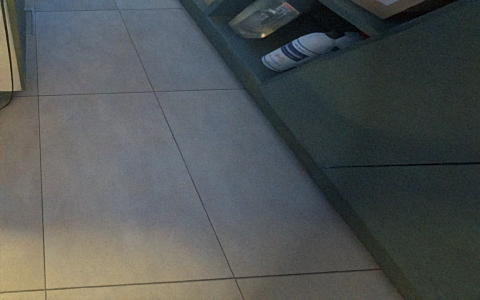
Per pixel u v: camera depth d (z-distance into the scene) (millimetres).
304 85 689
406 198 504
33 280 564
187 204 672
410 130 497
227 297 547
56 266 581
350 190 594
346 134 599
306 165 736
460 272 442
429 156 474
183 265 584
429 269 477
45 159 754
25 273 572
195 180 714
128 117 855
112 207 666
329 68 630
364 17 589
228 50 1019
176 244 611
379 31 553
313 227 637
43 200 677
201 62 1036
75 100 902
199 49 1090
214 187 702
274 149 779
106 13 1269
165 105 889
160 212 658
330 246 610
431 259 474
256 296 548
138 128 826
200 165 744
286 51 810
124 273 573
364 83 564
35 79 968
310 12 1098
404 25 511
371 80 552
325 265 585
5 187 698
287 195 688
